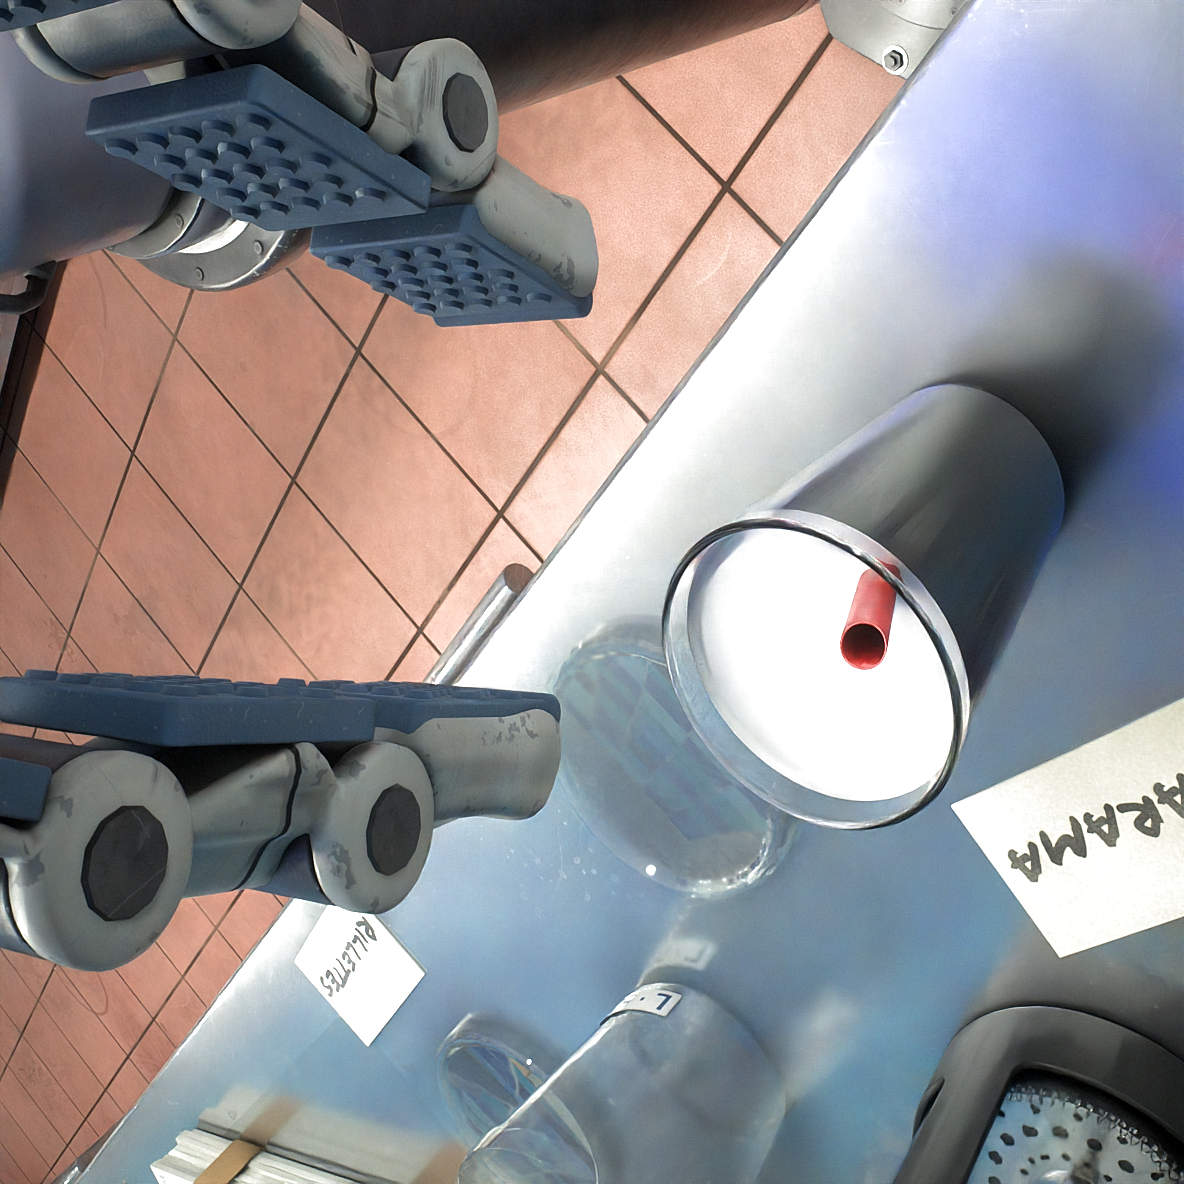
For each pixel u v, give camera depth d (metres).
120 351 2.183
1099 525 0.333
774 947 0.453
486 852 0.527
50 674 0.110
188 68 0.123
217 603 2.278
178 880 0.098
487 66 0.552
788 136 1.367
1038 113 0.307
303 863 0.117
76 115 0.392
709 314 1.497
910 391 0.351
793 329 0.364
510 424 1.731
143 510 2.312
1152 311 0.308
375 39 0.488
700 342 1.518
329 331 1.868
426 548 1.911
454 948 0.565
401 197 0.129
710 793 0.444
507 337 1.681
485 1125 0.605
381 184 0.126
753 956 0.461
